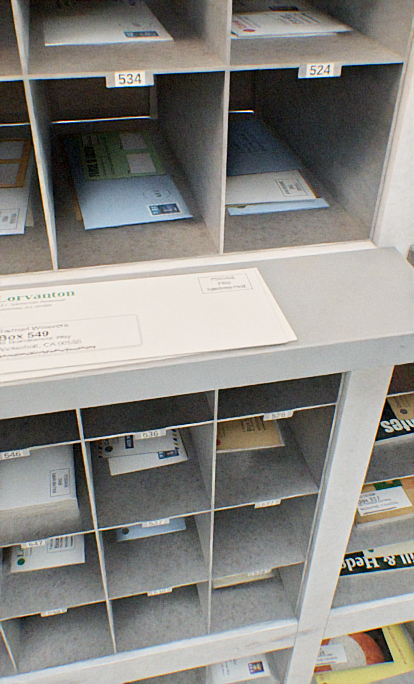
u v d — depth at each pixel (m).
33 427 0.686
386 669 1.344
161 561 0.918
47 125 0.738
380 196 0.567
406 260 0.570
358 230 0.607
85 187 0.666
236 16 0.594
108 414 0.704
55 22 0.571
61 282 0.533
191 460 0.862
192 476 0.840
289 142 0.777
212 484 0.767
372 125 0.560
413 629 1.384
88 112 0.836
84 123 0.832
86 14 0.599
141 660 0.978
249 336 0.472
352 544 0.945
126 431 0.684
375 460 0.867
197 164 0.619
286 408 0.715
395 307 0.510
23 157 0.726
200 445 0.824
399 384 0.751
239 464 0.858
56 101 0.819
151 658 0.981
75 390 0.432
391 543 0.948
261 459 0.865
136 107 0.846
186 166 0.680
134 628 1.002
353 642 1.380
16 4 0.415
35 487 0.797
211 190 0.569
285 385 0.746
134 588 0.884
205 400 0.724
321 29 0.556
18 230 0.590
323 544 0.885
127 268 0.550
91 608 1.028
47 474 0.814
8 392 0.421
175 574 0.902
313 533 0.883
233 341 0.467
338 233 0.601
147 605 1.033
